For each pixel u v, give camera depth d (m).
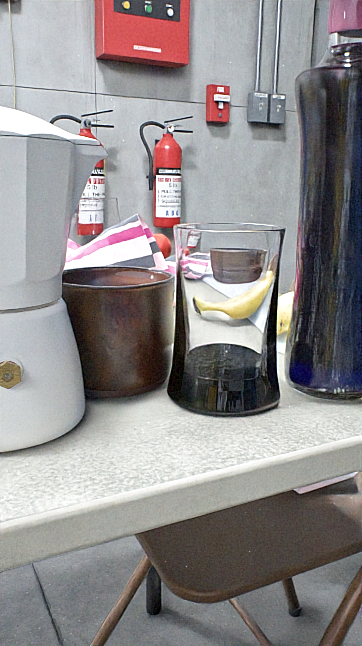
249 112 2.349
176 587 0.613
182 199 2.322
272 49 2.356
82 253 0.652
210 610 1.189
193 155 2.301
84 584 1.260
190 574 0.629
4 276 0.286
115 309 0.355
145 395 0.386
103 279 0.436
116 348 0.363
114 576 1.287
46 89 1.992
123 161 2.174
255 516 0.741
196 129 2.281
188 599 0.607
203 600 0.603
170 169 2.129
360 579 0.676
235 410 0.349
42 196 0.286
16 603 1.200
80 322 0.359
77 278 0.426
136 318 0.362
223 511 0.751
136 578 1.015
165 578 0.628
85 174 0.328
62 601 1.208
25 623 1.146
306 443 0.318
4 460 0.293
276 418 0.351
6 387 0.287
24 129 0.271
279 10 2.303
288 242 2.614
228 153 2.371
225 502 0.292
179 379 0.364
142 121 2.172
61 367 0.313
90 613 1.175
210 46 2.230
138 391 0.382
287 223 2.588
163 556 0.659
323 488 0.812
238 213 2.458
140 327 0.366
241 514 0.745
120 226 0.650
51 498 0.258
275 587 1.260
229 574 0.630
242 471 0.293
